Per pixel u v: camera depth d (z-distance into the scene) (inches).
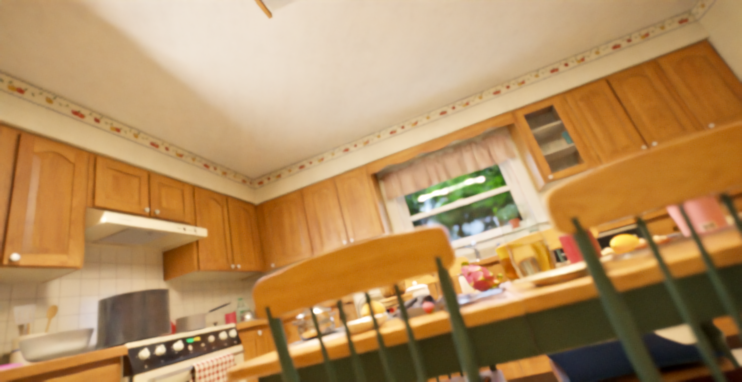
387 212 134.91
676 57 105.71
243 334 91.43
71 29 63.91
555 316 23.89
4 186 62.02
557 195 19.86
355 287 22.83
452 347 25.36
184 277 103.10
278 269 132.51
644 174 18.97
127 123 92.08
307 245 127.35
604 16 100.84
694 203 32.79
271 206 137.19
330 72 93.47
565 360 41.93
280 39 78.51
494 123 118.11
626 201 19.00
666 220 85.87
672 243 24.51
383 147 128.31
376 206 123.95
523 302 22.17
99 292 82.90
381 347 22.05
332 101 106.37
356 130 127.47
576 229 19.34
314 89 98.61
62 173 72.34
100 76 75.52
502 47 102.44
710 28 103.28
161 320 70.66
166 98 86.99
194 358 74.32
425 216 132.51
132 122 92.21
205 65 80.11
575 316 23.52
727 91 99.01
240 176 134.80
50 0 58.24
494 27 93.16
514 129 120.26
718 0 97.74
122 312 66.68
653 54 107.63
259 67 85.05
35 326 69.18
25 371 47.47
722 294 17.66
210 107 94.51
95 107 83.75
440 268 21.26
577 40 108.90
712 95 99.88
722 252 19.74
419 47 93.08
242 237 123.30
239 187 131.60
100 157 82.64
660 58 107.83
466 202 128.80
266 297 24.76
